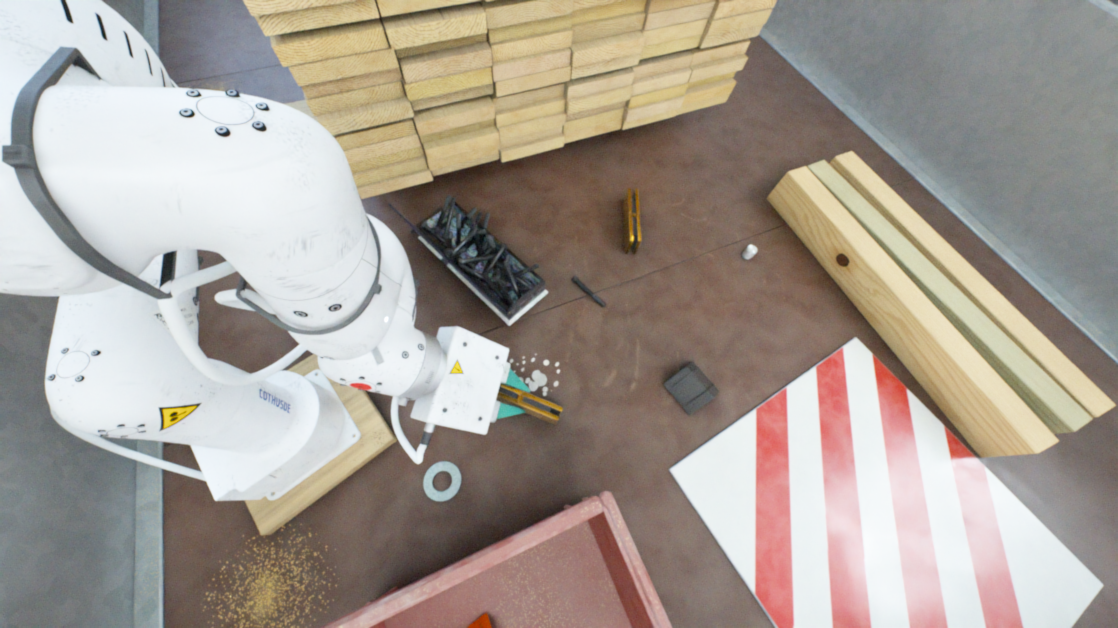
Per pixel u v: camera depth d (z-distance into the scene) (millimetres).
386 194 722
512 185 747
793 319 648
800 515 514
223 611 443
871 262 620
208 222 160
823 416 574
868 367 612
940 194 788
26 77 145
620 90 640
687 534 500
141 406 274
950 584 487
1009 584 491
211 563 462
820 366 609
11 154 126
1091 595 490
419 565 471
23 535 368
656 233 713
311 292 219
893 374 613
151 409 280
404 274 339
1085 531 526
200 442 348
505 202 727
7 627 336
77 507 420
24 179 129
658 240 706
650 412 567
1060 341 654
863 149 842
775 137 845
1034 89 641
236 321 597
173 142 145
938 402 590
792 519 511
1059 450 573
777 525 507
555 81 583
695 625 459
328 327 255
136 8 899
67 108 137
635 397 576
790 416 571
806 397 585
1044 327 665
